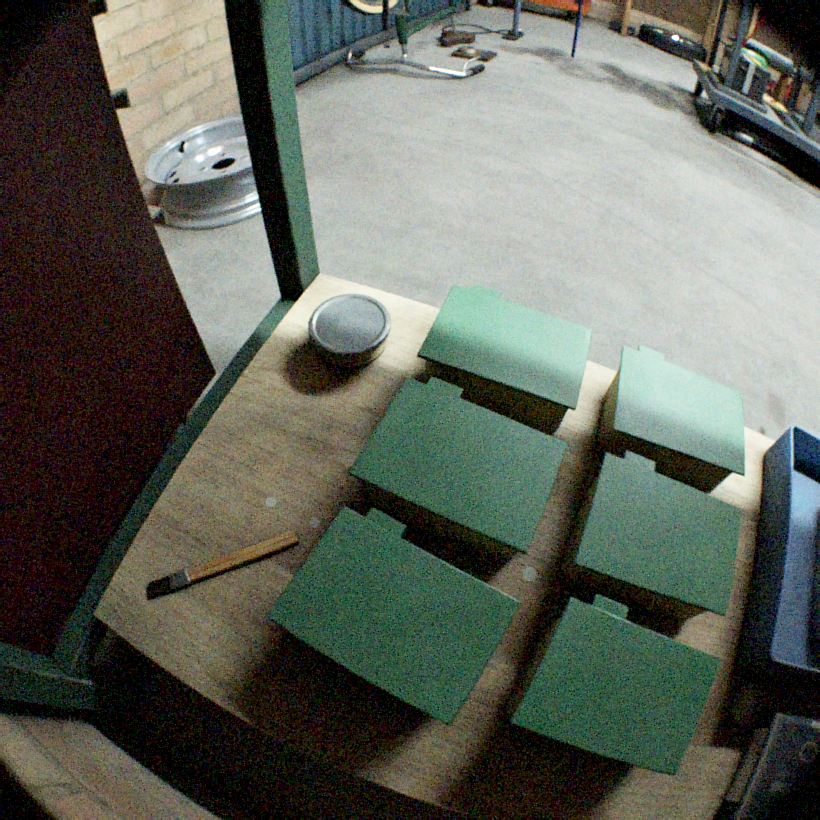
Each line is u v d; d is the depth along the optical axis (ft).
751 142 4.518
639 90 5.221
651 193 3.472
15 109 0.636
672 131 4.408
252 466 1.461
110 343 1.292
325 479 1.441
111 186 1.048
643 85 5.422
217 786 1.381
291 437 1.515
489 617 1.030
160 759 1.365
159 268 1.380
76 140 0.859
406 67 5.036
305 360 1.676
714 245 3.133
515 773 0.982
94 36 0.711
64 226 0.957
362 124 3.973
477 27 6.742
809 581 1.172
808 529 1.276
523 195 3.301
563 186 3.409
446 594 1.061
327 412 1.564
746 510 1.353
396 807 1.376
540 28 7.166
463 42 5.837
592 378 1.639
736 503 1.369
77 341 1.157
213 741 1.490
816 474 1.381
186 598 1.233
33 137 0.730
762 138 4.998
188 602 1.227
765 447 1.482
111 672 1.490
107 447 1.418
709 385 1.374
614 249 2.993
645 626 1.181
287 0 3.733
